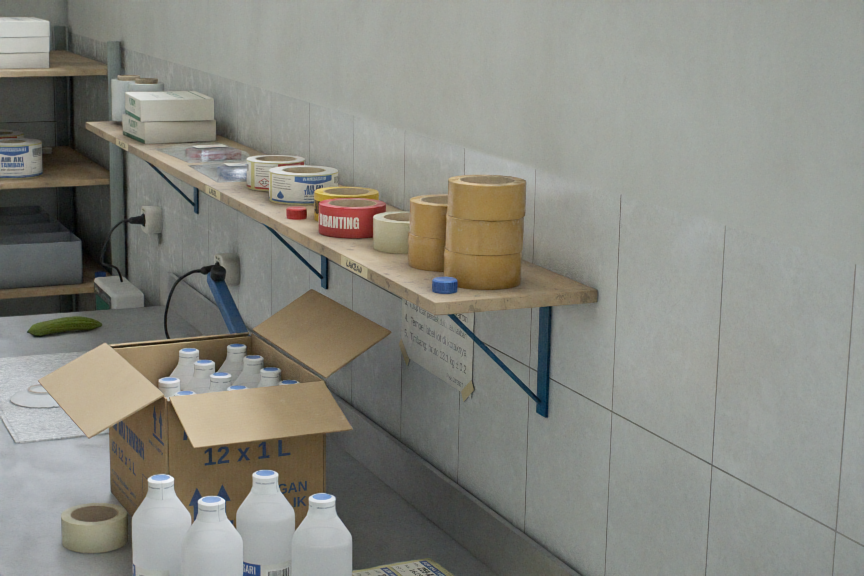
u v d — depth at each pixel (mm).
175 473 2612
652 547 2186
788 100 1843
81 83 5361
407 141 2866
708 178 2003
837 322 1788
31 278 4852
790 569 1899
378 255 2490
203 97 3793
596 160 2256
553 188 2377
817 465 1838
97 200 5250
